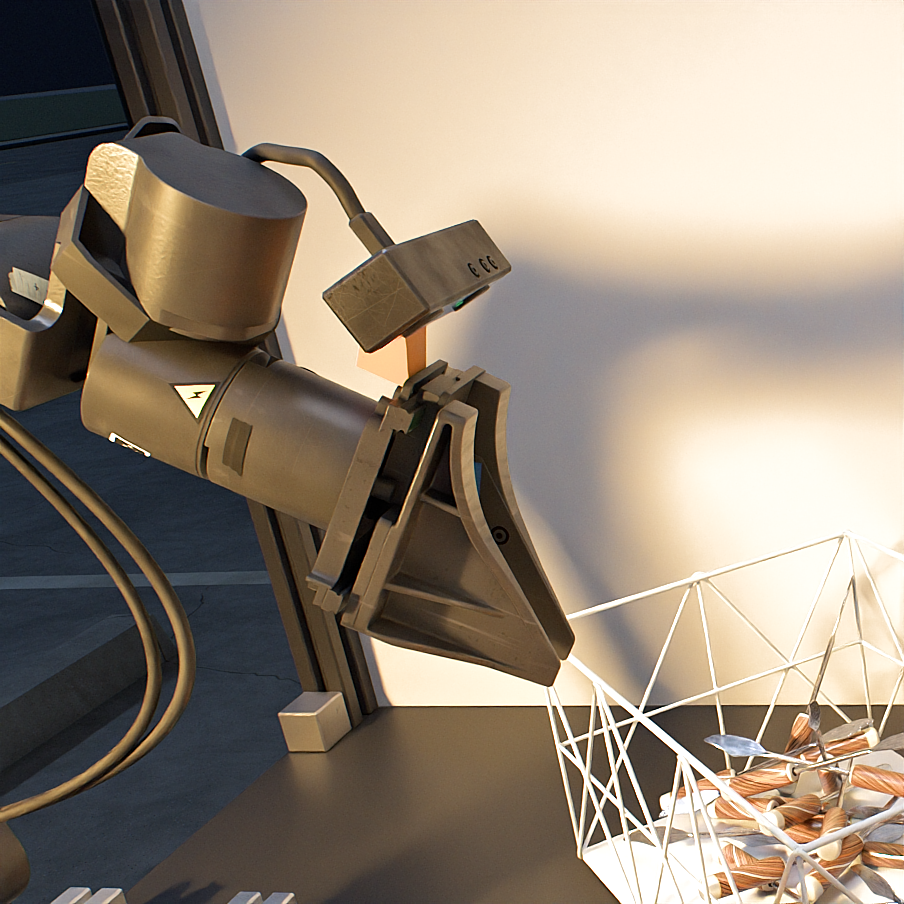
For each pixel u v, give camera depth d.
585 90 1.016
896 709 1.152
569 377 1.105
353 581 0.589
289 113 1.068
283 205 0.551
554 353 1.100
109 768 0.673
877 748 0.948
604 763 1.124
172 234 0.530
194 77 1.059
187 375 0.565
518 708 1.232
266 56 1.055
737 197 1.023
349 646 1.229
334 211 1.091
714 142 1.012
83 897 0.955
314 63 1.049
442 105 1.042
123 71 1.039
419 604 0.597
